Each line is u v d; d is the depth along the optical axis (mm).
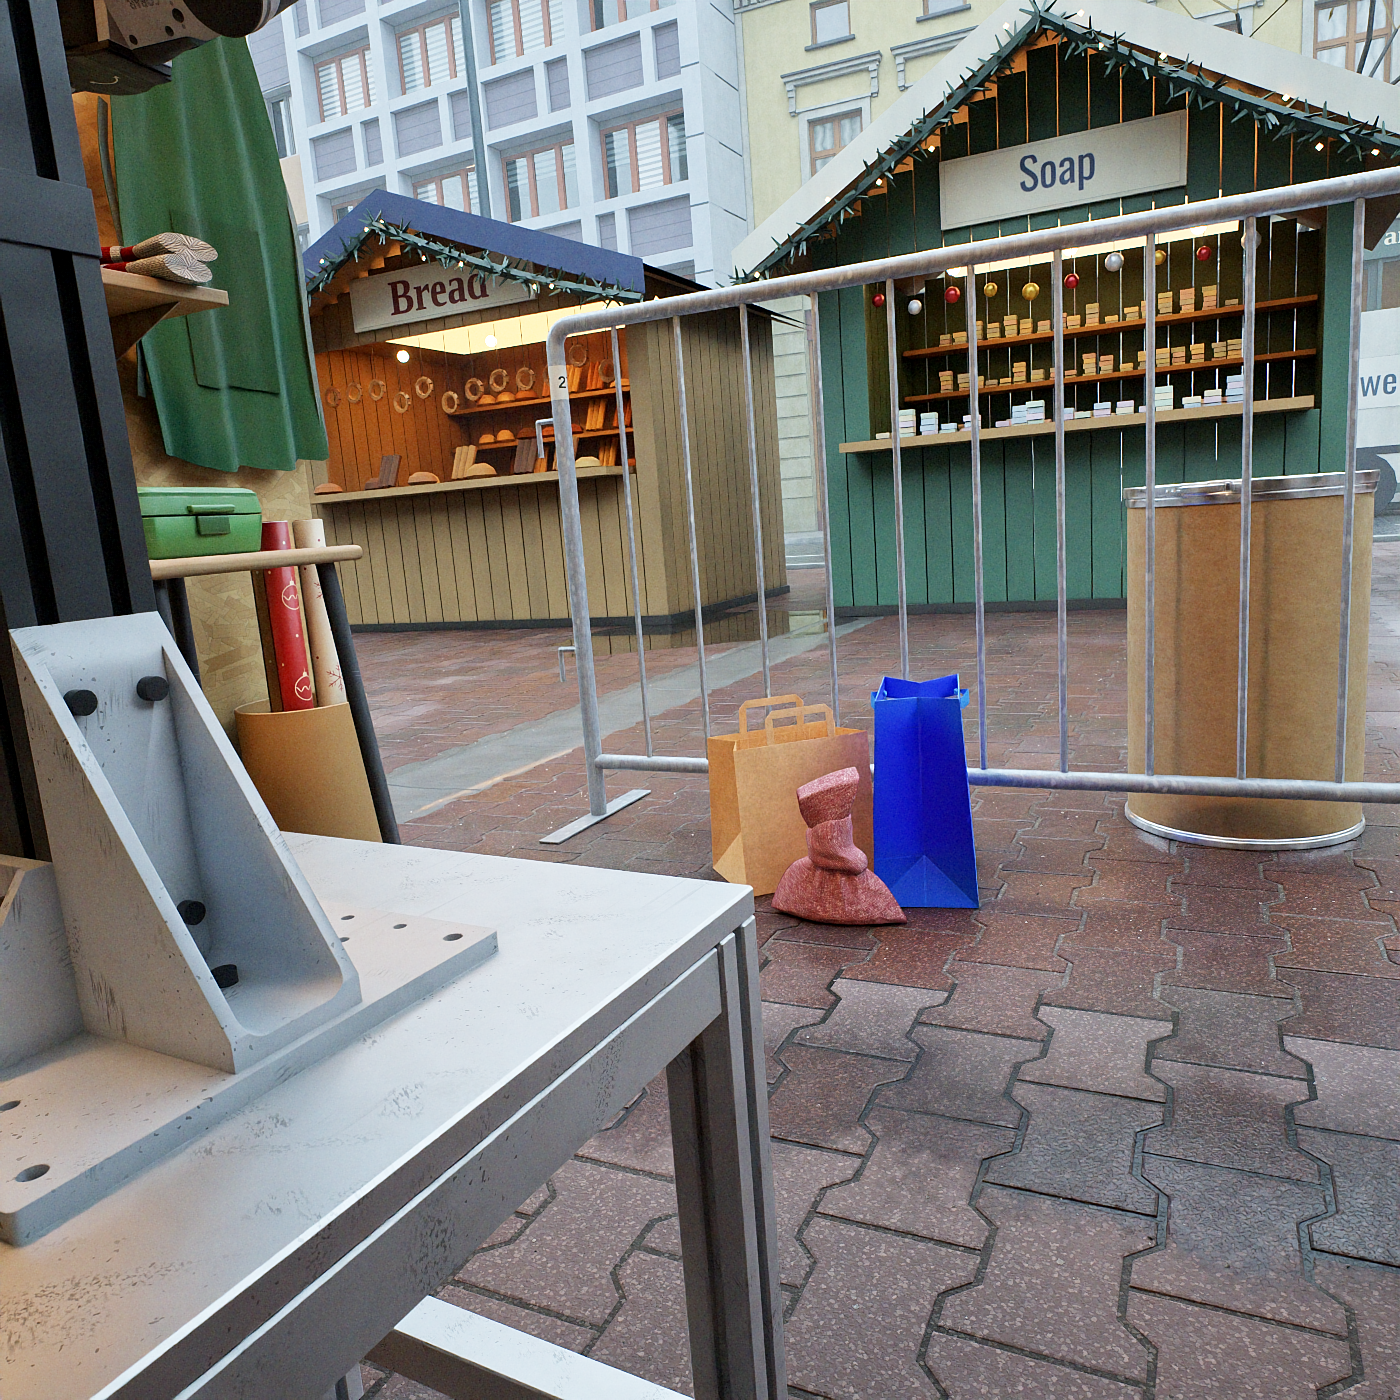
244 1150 343
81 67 683
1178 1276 893
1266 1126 1090
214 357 1598
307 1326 302
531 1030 410
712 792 1967
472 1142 360
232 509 1169
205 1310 272
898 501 1985
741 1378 568
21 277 389
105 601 420
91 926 399
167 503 1083
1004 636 4947
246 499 1204
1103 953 1520
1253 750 1863
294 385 1765
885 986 1468
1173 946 1527
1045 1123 1123
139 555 432
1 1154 333
